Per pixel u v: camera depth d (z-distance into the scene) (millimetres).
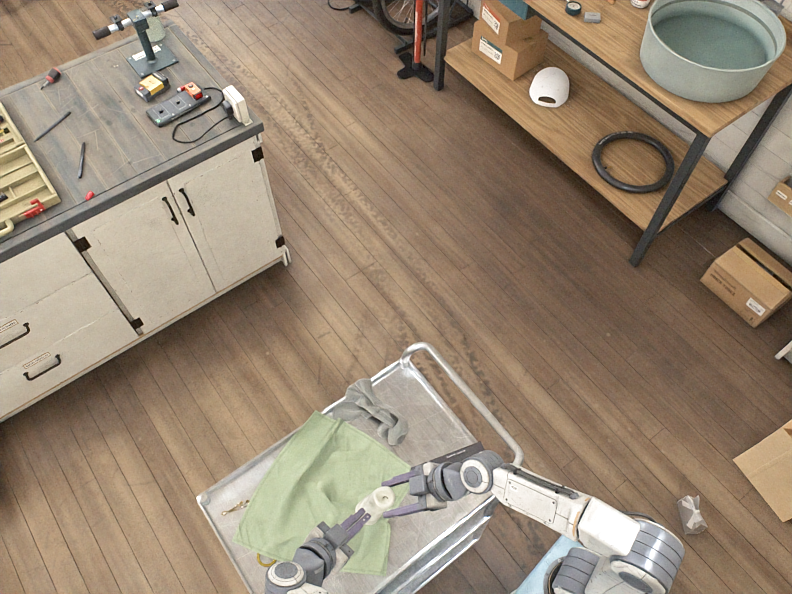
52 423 2602
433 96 3561
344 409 1789
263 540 1615
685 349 2769
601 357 2750
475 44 3367
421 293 2913
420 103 3533
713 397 2657
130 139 2198
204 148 2176
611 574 1095
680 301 2891
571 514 1045
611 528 1020
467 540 2228
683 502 2387
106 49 2434
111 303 2436
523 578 2305
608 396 2659
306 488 1685
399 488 1684
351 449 1737
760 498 2448
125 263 2329
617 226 3104
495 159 3324
